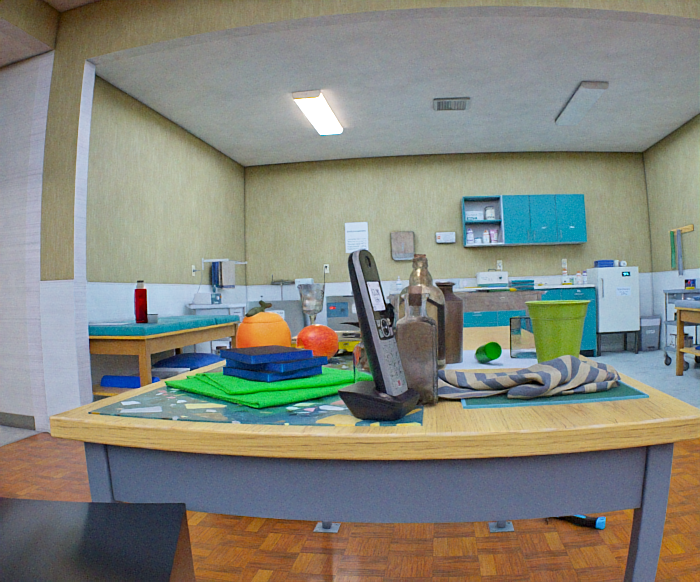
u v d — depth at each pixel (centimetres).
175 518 52.8
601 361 603.9
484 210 724.3
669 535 159.8
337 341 110.8
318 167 760.2
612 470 53.7
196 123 560.8
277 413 63.9
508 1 294.1
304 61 416.7
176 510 55.1
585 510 54.1
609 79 436.3
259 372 78.2
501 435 52.2
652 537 52.0
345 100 515.0
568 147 686.4
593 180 701.7
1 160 347.8
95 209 410.0
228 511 60.3
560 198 677.8
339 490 58.4
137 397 73.6
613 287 641.3
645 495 52.4
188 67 410.9
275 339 103.3
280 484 59.4
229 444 56.5
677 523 167.7
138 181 479.5
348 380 79.5
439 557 171.7
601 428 50.6
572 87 464.8
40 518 49.0
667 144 600.5
